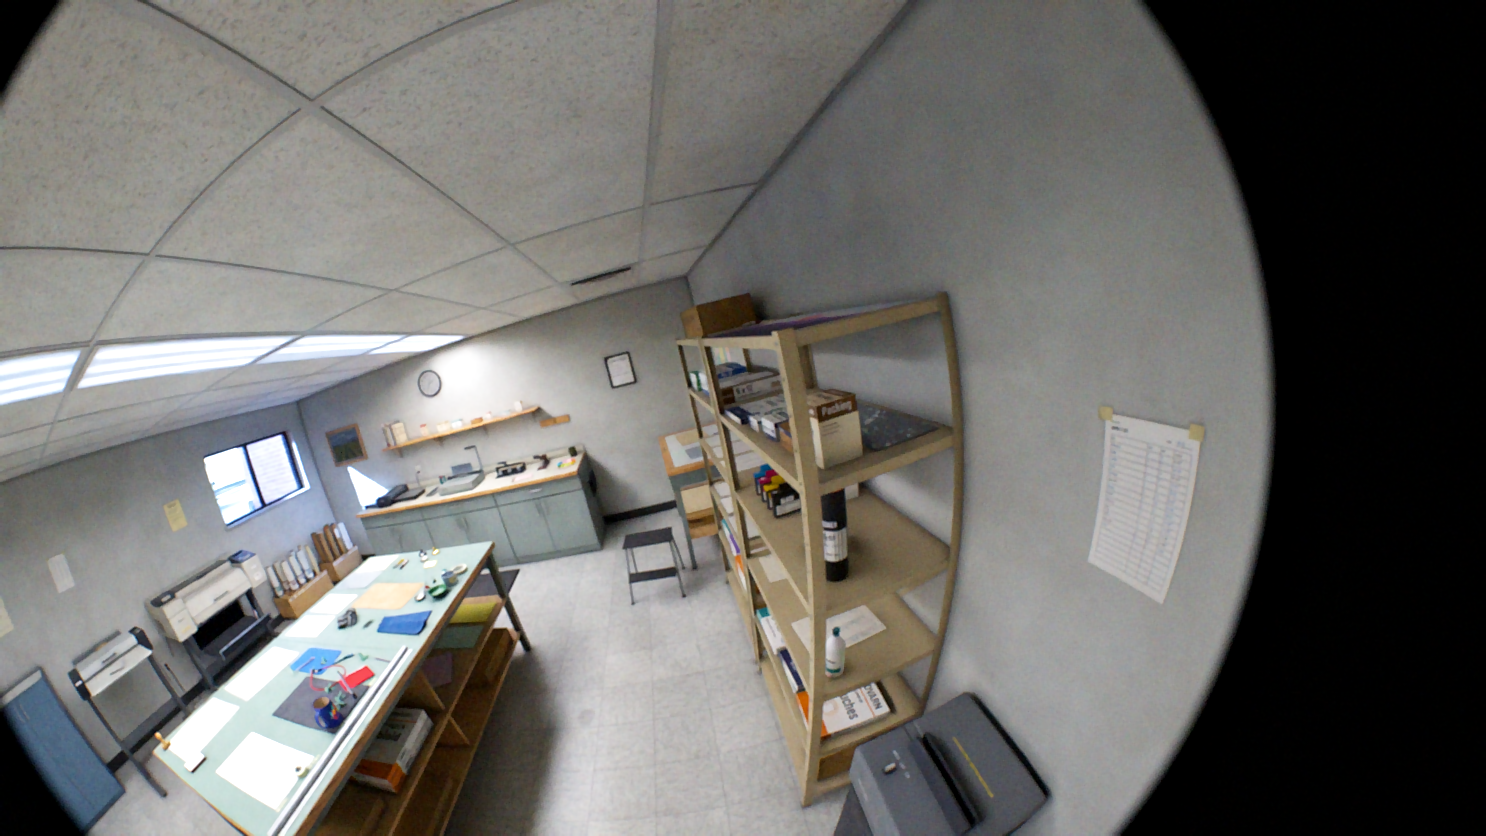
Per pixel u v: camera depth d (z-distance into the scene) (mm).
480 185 1010
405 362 4449
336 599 2012
